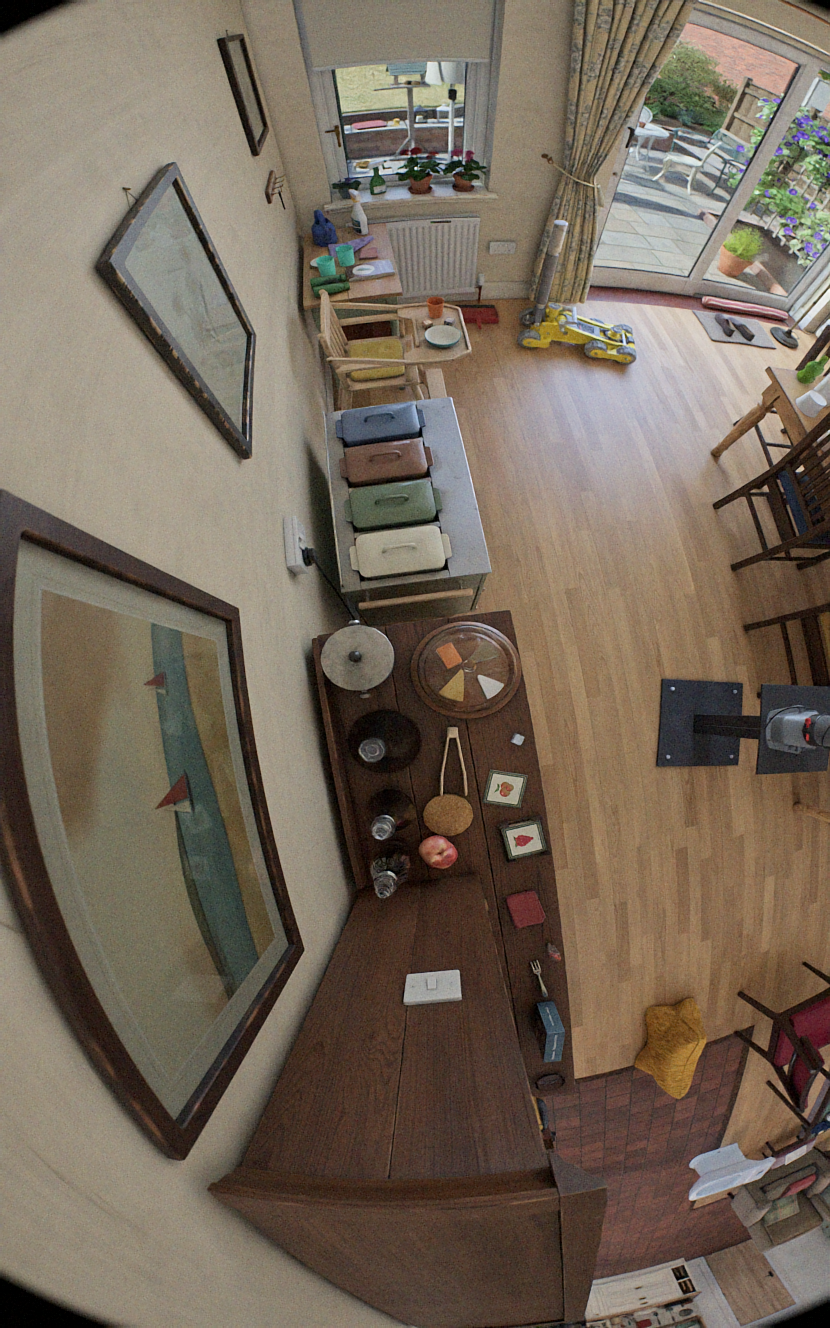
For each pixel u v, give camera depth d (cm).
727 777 201.1
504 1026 48.6
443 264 195.5
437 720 117.9
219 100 40.2
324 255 152.9
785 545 174.8
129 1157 14.1
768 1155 153.9
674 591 212.0
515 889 112.5
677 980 187.6
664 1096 174.6
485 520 215.9
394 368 161.1
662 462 220.5
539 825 111.9
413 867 113.3
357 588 136.8
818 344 137.3
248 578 82.0
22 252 18.9
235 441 75.7
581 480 218.7
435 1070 40.4
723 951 189.2
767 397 161.1
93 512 37.8
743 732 162.4
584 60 51.0
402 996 59.3
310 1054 44.3
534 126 100.9
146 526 48.1
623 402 225.2
